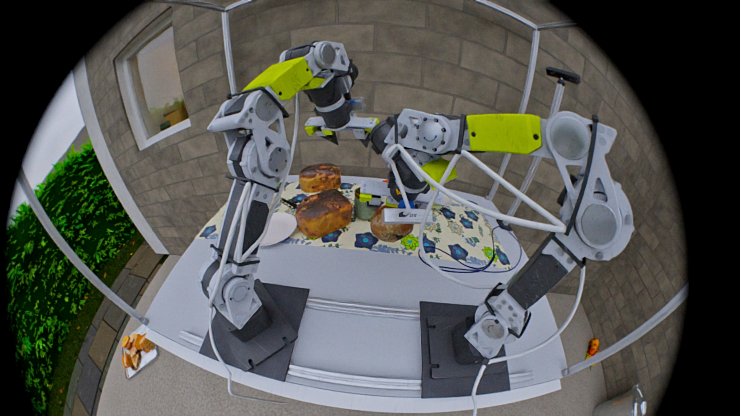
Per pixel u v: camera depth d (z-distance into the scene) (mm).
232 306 261
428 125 171
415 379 310
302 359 355
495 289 249
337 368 345
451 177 215
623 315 581
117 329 1147
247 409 861
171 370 932
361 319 411
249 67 469
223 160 848
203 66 413
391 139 228
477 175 757
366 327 399
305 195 737
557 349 317
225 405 856
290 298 413
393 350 366
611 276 789
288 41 390
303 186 724
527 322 207
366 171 863
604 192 59
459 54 352
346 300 441
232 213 247
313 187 726
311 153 816
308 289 428
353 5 256
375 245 551
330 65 191
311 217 510
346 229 596
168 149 749
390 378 314
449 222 634
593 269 938
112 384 711
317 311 423
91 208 1371
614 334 654
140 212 1175
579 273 1031
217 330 357
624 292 603
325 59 175
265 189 244
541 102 359
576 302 144
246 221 238
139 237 2178
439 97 527
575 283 1139
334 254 530
